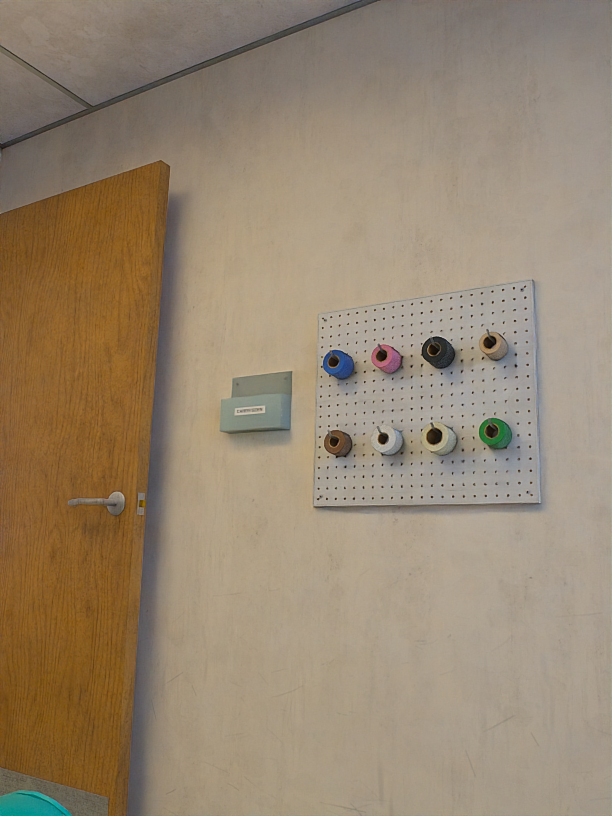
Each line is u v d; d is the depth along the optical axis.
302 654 1.884
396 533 1.813
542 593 1.611
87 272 2.367
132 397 2.161
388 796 1.702
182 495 2.180
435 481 1.765
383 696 1.753
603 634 1.533
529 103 1.838
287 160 2.208
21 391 2.429
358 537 1.864
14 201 2.889
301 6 2.184
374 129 2.066
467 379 1.770
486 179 1.861
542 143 1.801
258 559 2.004
